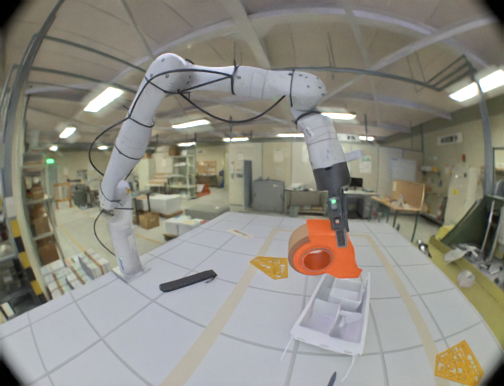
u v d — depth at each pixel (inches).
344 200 12.04
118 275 17.83
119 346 7.88
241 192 220.95
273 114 203.24
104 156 315.50
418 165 146.58
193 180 266.40
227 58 82.73
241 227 41.90
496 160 32.38
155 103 11.95
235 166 218.24
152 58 58.55
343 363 7.91
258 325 13.48
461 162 76.51
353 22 36.37
